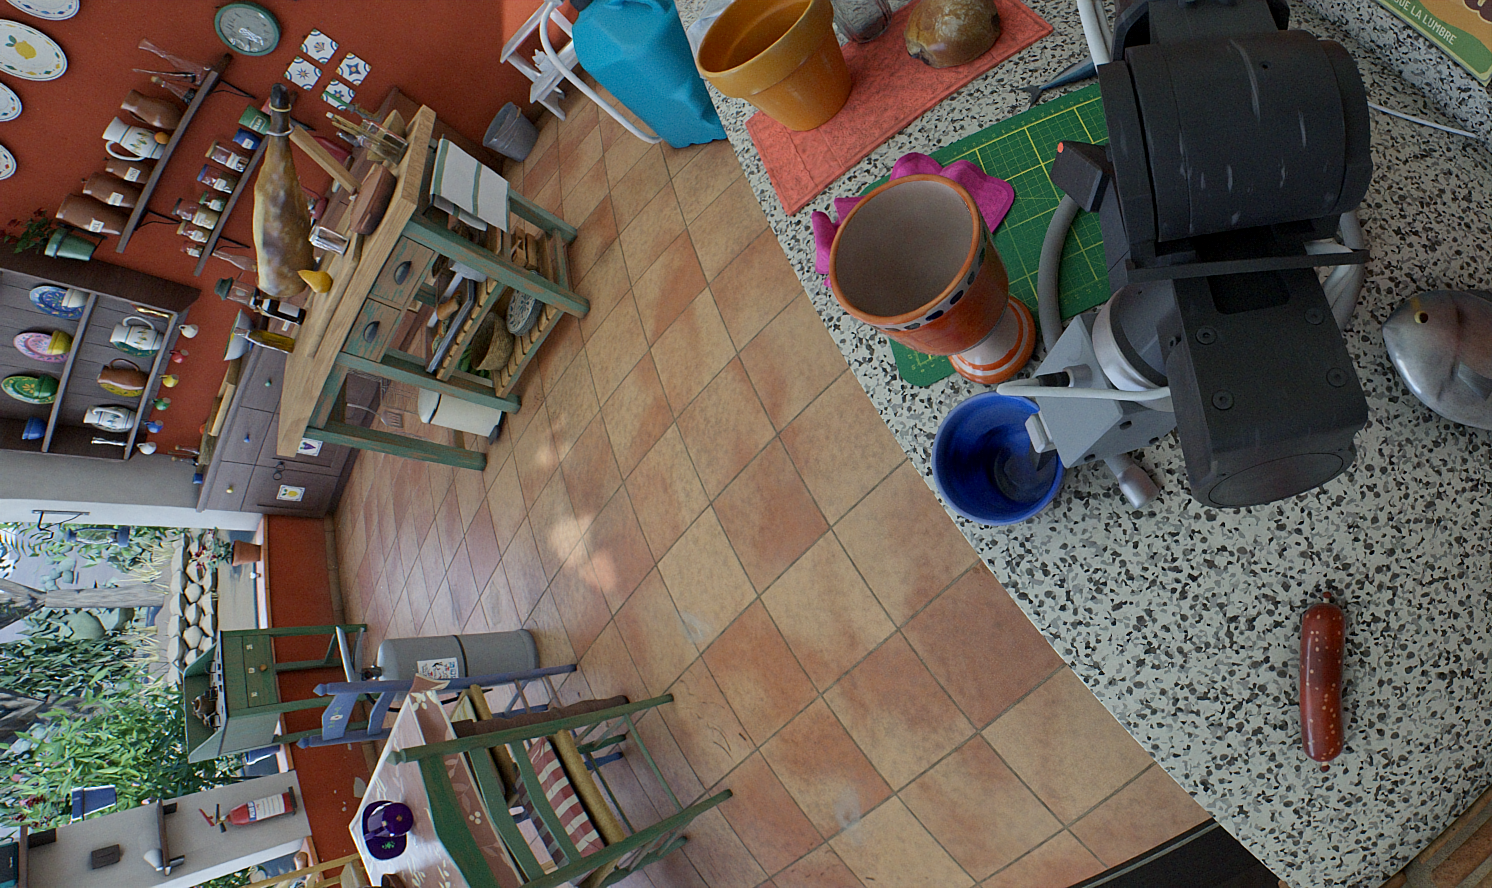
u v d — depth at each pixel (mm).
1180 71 127
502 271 1013
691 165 1563
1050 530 395
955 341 304
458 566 1165
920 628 1224
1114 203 249
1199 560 391
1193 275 156
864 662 1199
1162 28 135
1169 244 176
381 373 701
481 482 1260
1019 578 387
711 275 1450
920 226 315
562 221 1434
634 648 1166
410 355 1003
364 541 1122
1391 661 372
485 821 428
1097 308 435
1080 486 403
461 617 1112
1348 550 392
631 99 1259
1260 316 167
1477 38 402
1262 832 342
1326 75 128
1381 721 362
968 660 1209
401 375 779
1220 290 181
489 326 1196
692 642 1185
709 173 1550
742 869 1016
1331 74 128
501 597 1157
